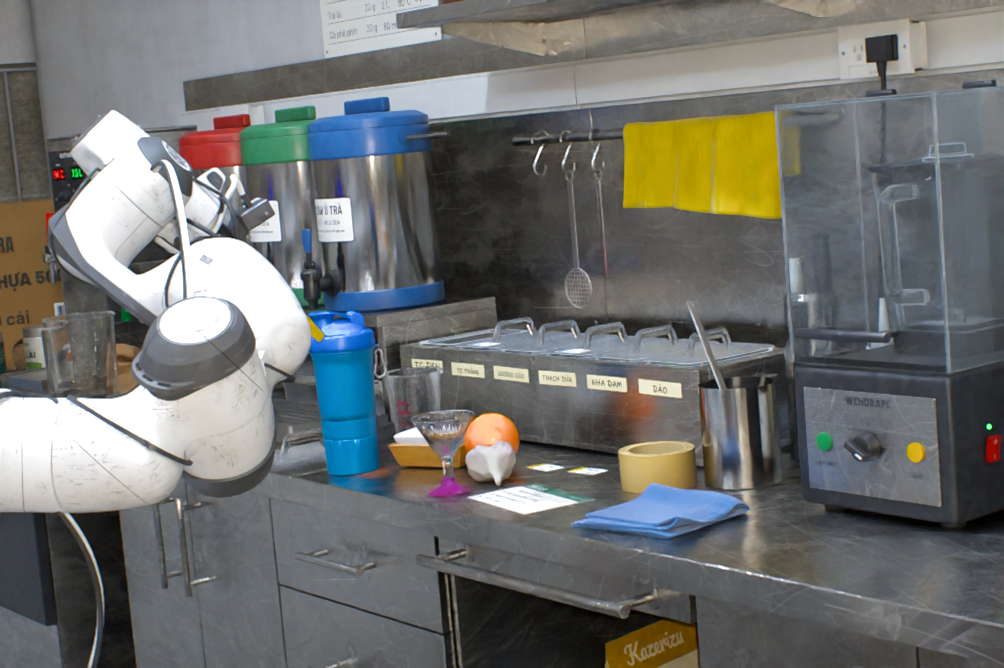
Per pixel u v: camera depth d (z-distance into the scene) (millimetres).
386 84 3298
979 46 2189
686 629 2226
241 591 2776
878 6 2344
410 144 2908
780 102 2509
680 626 2220
